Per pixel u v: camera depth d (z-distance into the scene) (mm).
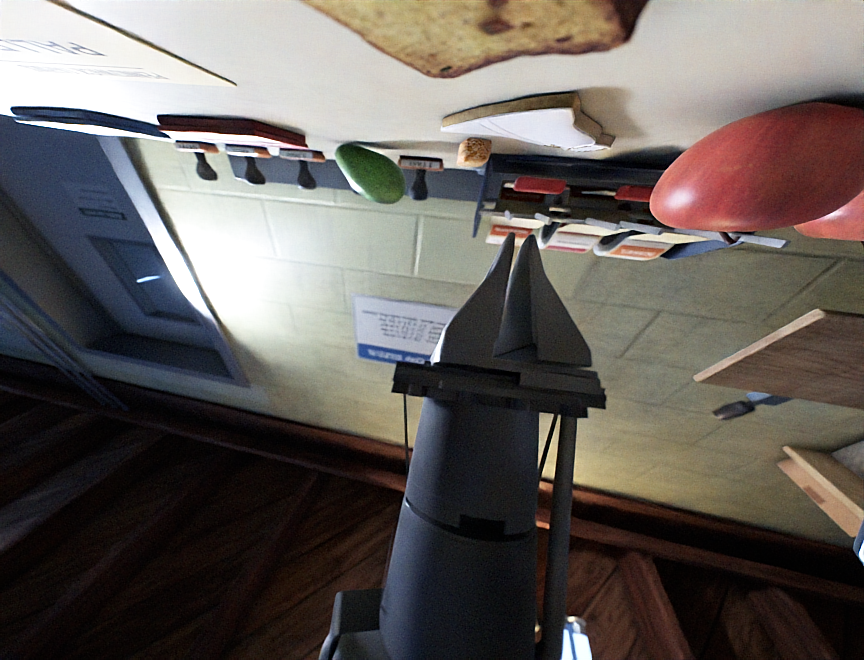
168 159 637
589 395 96
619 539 1328
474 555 87
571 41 63
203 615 1169
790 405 702
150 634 1109
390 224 621
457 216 578
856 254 476
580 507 1458
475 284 673
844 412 681
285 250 730
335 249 695
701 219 120
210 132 229
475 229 381
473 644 78
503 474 98
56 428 1920
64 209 1013
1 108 276
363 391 1087
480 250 615
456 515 93
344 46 89
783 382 496
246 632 1135
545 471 1183
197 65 117
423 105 144
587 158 266
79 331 1330
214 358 1361
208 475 1549
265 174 584
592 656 1151
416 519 99
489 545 88
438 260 653
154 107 208
